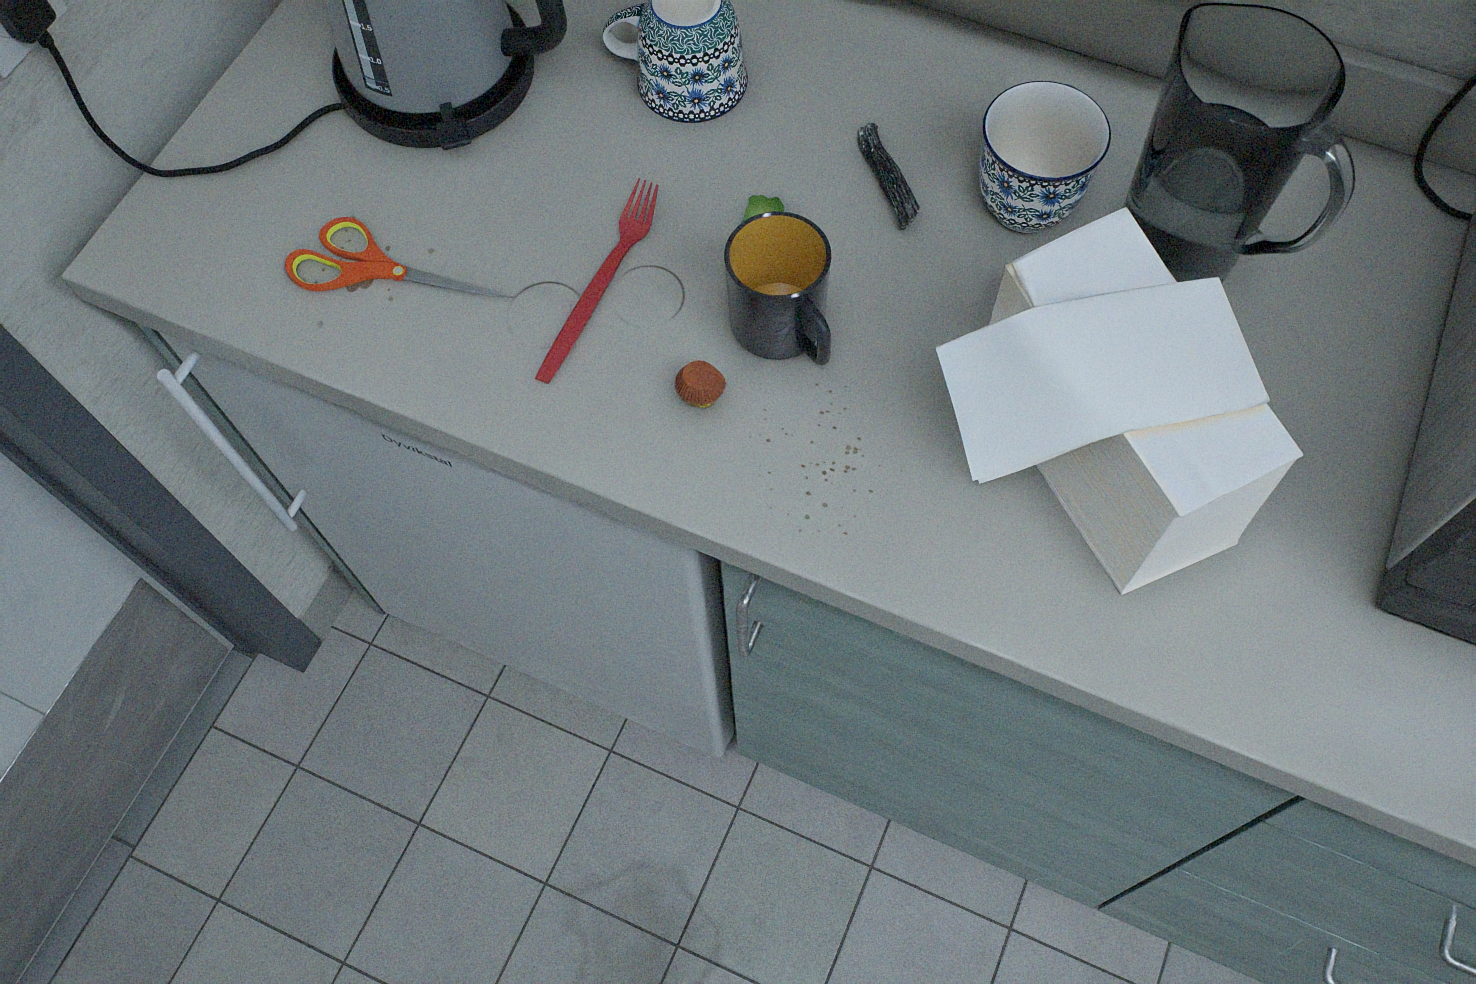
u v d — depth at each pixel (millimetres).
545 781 1787
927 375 1024
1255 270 1063
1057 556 955
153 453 1361
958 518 969
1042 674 918
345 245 1088
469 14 1053
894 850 1739
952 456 992
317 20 1200
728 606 1170
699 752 1802
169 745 1805
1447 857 962
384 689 1848
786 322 976
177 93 1198
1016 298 900
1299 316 1043
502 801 1776
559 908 1713
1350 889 1120
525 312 1056
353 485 1329
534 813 1768
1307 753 888
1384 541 956
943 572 950
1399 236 1076
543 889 1726
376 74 1075
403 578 1605
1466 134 1069
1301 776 882
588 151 1128
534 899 1719
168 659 1721
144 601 1622
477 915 1711
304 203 1108
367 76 1083
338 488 1364
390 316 1056
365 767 1799
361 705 1838
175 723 1796
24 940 1649
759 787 1779
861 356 1033
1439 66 1051
